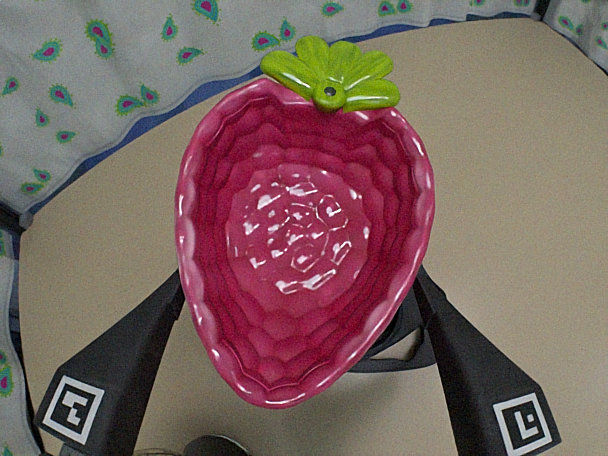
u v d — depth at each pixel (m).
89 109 0.254
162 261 0.239
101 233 0.262
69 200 0.292
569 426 0.132
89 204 0.282
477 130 0.261
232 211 0.146
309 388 0.098
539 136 0.251
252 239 0.149
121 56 0.234
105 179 0.294
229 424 0.178
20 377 0.192
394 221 0.135
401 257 0.115
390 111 0.120
